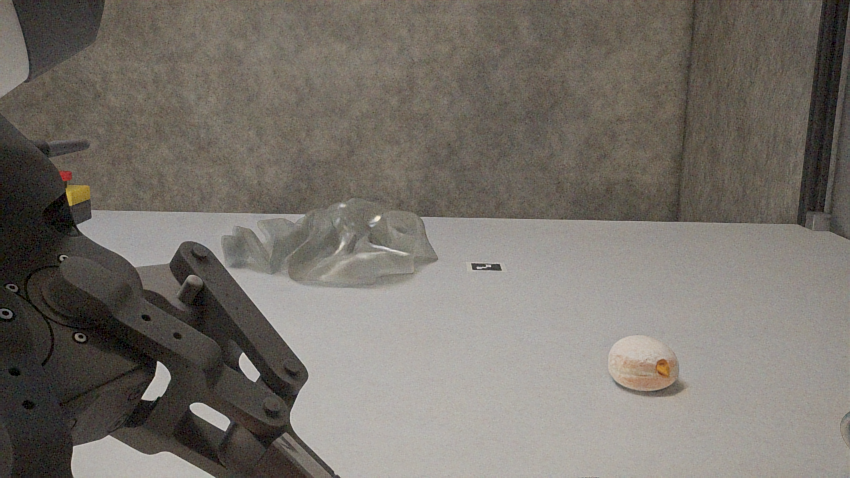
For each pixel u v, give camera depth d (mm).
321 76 2424
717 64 2140
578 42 2385
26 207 216
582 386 686
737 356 764
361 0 2377
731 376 715
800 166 1629
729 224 1400
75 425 191
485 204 2487
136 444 223
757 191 1847
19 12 321
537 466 549
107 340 208
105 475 530
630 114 2422
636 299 944
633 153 2445
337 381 689
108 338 209
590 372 718
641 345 672
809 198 1373
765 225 1396
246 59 2420
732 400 664
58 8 330
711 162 2168
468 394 666
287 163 2478
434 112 2436
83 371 196
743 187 1933
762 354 771
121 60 2430
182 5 2394
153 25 2408
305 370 242
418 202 2492
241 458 220
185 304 246
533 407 643
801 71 1636
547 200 2480
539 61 2398
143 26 2409
